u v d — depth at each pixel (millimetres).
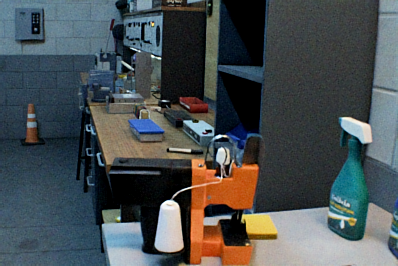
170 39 2820
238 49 1574
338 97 1273
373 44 1269
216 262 943
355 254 986
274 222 1154
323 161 1303
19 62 5465
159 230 891
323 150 1295
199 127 2022
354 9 1232
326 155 1301
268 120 1232
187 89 2911
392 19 1205
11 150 5103
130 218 1679
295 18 1193
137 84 3039
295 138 1264
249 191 942
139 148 1819
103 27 5640
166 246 885
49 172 4399
